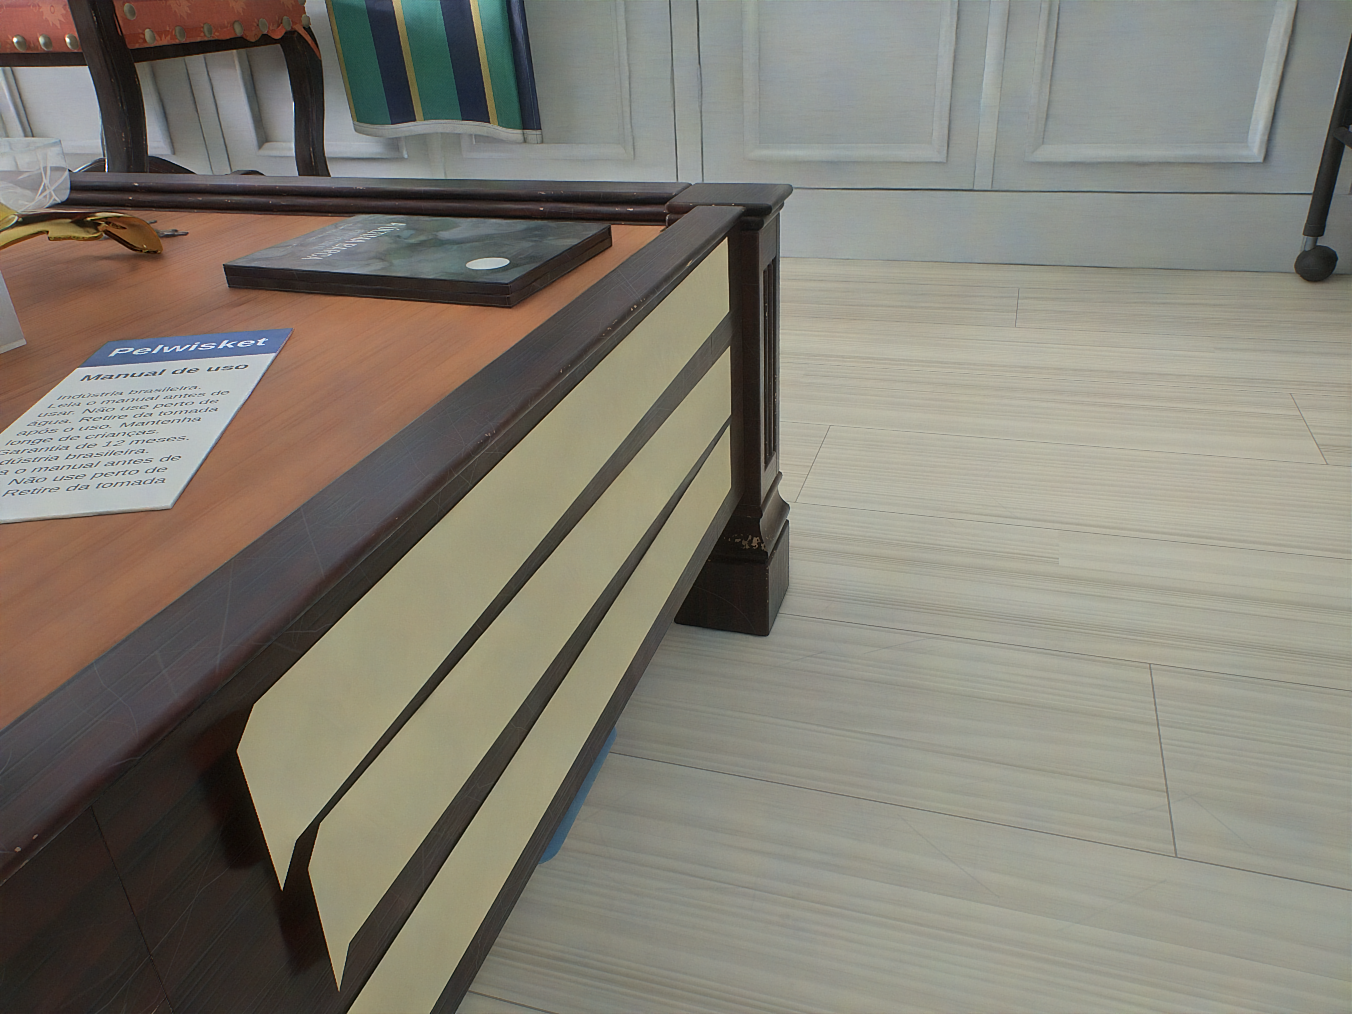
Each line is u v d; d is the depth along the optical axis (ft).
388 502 1.053
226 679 0.820
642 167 6.042
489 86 5.821
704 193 2.341
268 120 6.643
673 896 1.967
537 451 1.362
